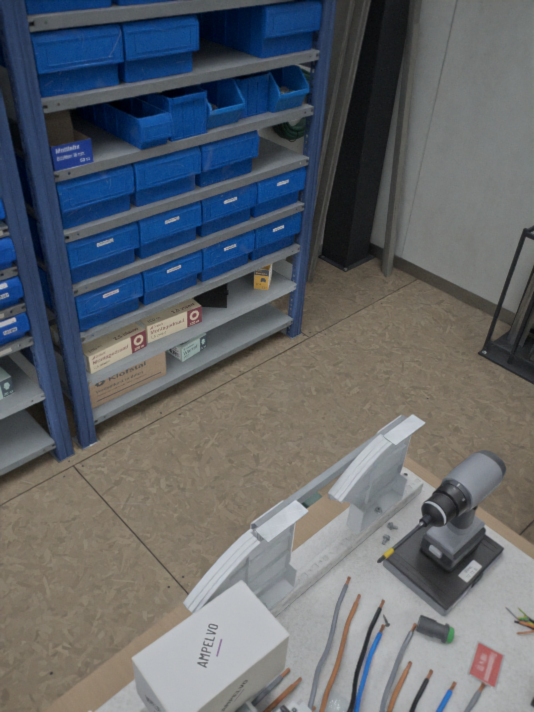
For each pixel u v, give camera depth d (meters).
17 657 1.761
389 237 3.312
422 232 3.303
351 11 2.686
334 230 3.435
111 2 1.701
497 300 3.139
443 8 2.771
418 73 2.972
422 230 3.298
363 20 2.686
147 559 2.014
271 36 2.035
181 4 1.768
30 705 1.669
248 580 0.909
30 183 1.749
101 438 2.406
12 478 2.237
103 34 1.663
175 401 2.586
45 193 1.754
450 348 2.967
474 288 3.208
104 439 2.403
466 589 1.024
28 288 1.863
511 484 2.338
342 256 3.468
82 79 1.702
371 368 2.820
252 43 2.082
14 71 1.551
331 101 2.876
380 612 1.004
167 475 2.282
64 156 1.750
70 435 2.410
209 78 1.947
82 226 1.908
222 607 0.782
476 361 2.900
